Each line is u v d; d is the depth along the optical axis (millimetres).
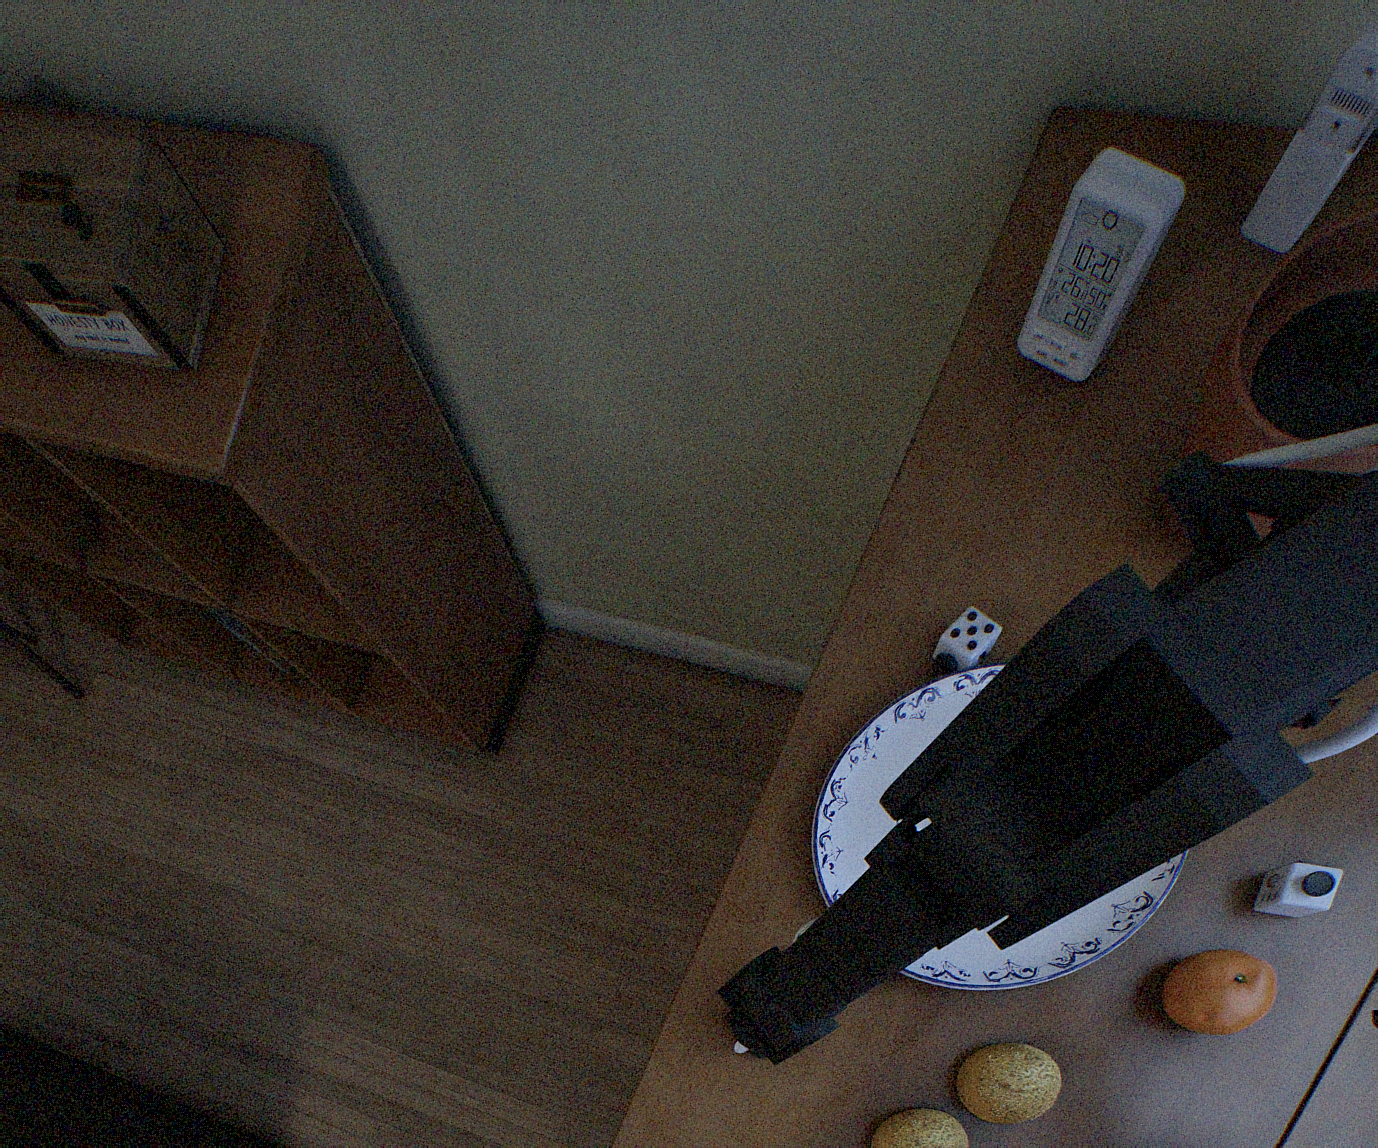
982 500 603
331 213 846
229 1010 1928
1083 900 260
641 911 1679
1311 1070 577
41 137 734
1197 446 507
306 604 1278
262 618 1300
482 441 1187
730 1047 673
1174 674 211
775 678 1562
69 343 847
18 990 2073
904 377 840
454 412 1145
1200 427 499
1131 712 232
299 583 1279
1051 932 601
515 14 643
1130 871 242
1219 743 213
